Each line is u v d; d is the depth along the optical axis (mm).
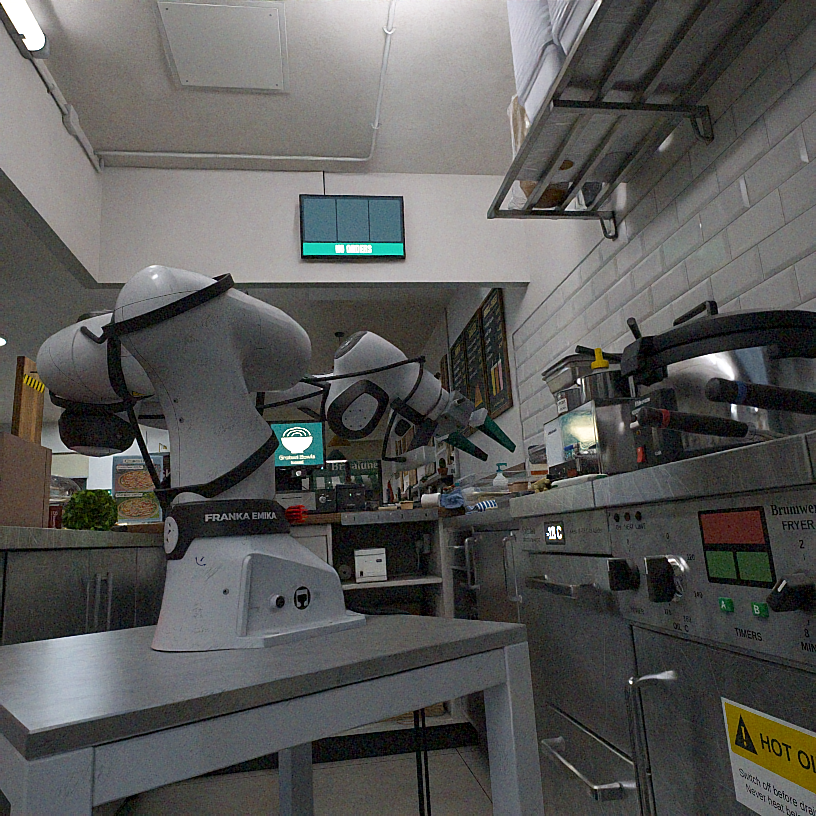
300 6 2201
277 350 731
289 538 684
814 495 520
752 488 572
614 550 872
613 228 2314
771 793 600
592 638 985
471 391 4428
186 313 618
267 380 747
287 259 3063
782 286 1508
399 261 3142
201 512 628
